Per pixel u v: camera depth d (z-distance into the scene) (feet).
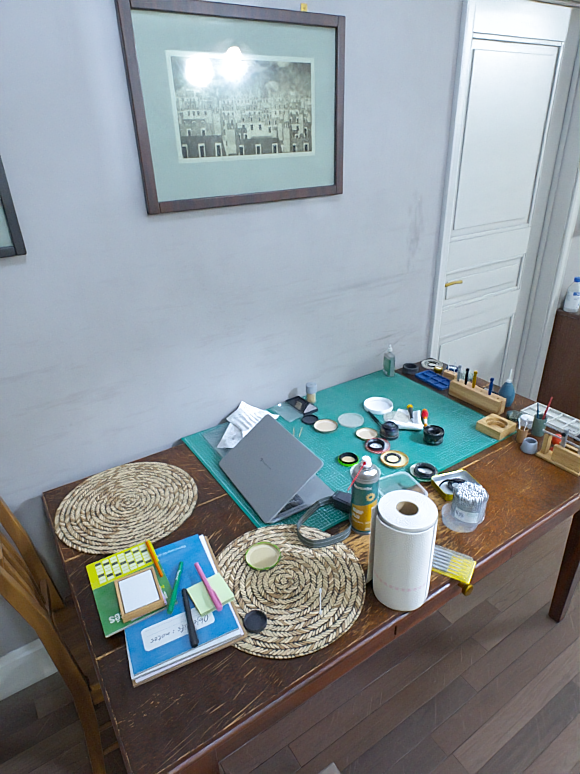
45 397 4.513
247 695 2.908
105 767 4.780
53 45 3.619
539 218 8.210
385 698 5.281
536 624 6.011
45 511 4.505
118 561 3.742
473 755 4.777
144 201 4.362
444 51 5.525
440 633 5.942
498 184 7.378
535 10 6.504
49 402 4.549
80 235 4.180
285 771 4.704
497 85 6.645
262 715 2.872
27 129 3.717
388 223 5.994
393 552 3.174
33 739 5.023
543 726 4.988
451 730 4.982
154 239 4.531
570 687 5.325
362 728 5.022
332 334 6.154
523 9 6.386
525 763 4.703
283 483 4.281
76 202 4.073
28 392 4.415
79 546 3.998
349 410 5.828
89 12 3.664
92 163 4.034
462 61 5.637
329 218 5.498
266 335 5.610
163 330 4.904
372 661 5.654
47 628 3.521
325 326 6.044
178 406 5.318
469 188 7.072
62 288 4.255
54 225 4.047
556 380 9.253
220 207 4.763
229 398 5.648
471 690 5.328
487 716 5.090
